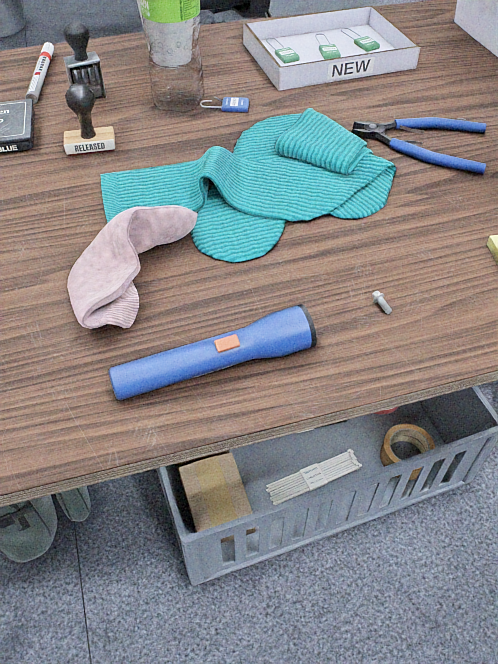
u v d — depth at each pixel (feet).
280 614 3.518
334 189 2.033
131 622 3.479
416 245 1.905
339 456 4.114
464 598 3.580
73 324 1.680
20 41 8.281
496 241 1.868
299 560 3.725
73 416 1.488
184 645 3.403
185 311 1.716
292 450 4.169
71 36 2.225
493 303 1.747
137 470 1.441
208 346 1.518
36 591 3.583
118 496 3.986
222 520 3.637
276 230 1.921
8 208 2.007
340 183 2.060
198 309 1.721
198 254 1.868
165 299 1.745
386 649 3.397
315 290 1.773
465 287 1.788
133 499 3.974
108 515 3.900
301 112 2.411
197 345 1.524
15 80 2.569
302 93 2.509
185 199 2.019
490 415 3.588
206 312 1.714
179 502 3.916
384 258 1.865
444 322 1.698
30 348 1.624
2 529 3.219
